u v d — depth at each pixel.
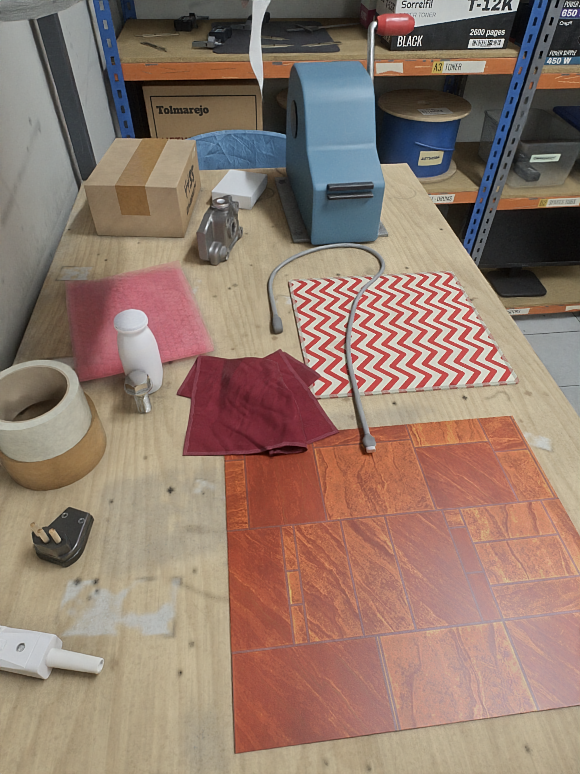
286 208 0.933
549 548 0.477
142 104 1.790
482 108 1.952
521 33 1.526
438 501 0.511
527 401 0.611
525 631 0.425
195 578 0.454
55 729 0.373
